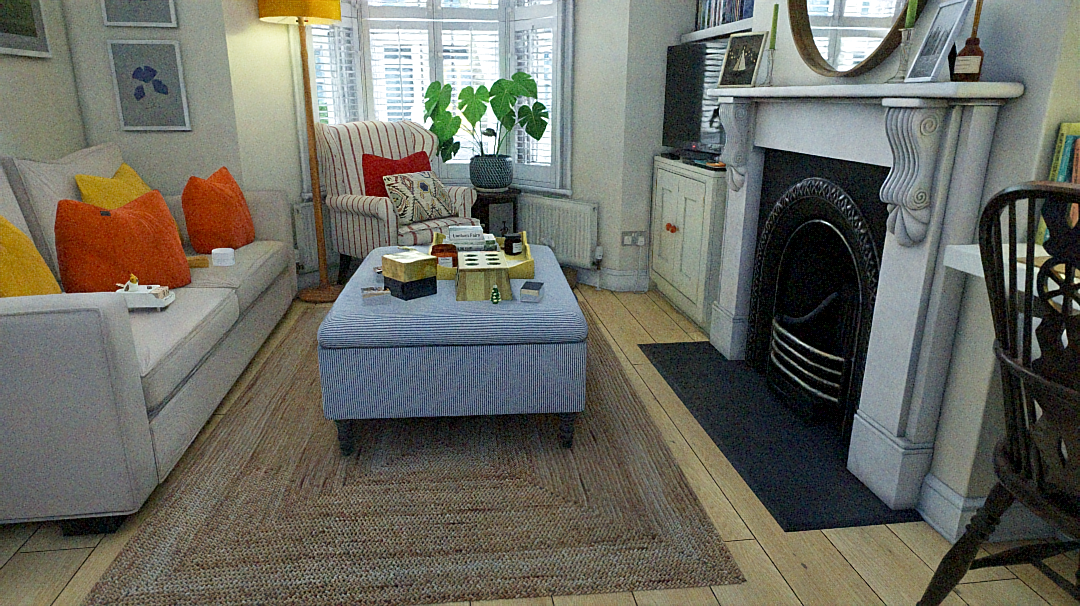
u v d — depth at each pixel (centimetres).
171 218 258.1
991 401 168.8
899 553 174.4
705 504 195.0
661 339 327.7
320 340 203.3
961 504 175.8
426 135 414.4
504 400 212.8
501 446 225.4
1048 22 147.4
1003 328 121.7
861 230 210.0
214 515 187.7
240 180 362.8
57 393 165.2
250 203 345.3
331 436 231.5
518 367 209.9
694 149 349.6
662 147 388.2
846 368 225.3
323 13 339.6
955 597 159.2
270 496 196.7
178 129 349.4
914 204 172.2
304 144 392.5
